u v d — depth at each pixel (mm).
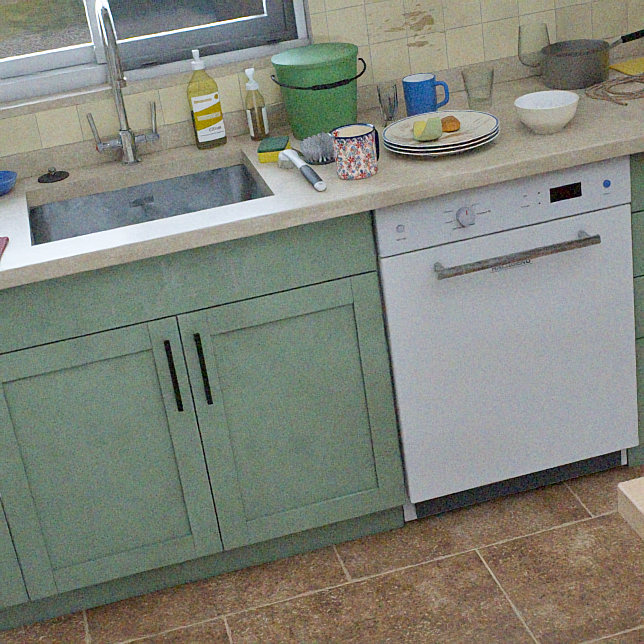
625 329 2922
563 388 2942
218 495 2843
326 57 2892
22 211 2791
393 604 2804
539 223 2764
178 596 2939
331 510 2933
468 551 2949
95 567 2835
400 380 2825
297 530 2931
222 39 3079
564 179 2730
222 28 3110
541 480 3094
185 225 2558
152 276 2605
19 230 2673
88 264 2498
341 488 2926
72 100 3001
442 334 2807
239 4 3057
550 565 2855
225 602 2893
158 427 2749
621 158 2745
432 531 3039
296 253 2665
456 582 2845
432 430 2896
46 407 2666
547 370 2912
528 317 2845
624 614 2667
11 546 2762
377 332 2785
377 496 2950
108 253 2500
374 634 2718
